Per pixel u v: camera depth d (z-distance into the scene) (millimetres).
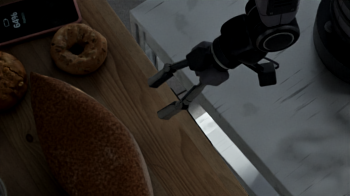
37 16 1314
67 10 1324
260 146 1326
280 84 1383
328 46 1371
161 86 1285
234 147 1848
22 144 1220
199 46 1100
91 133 1145
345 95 1382
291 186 1298
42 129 1156
